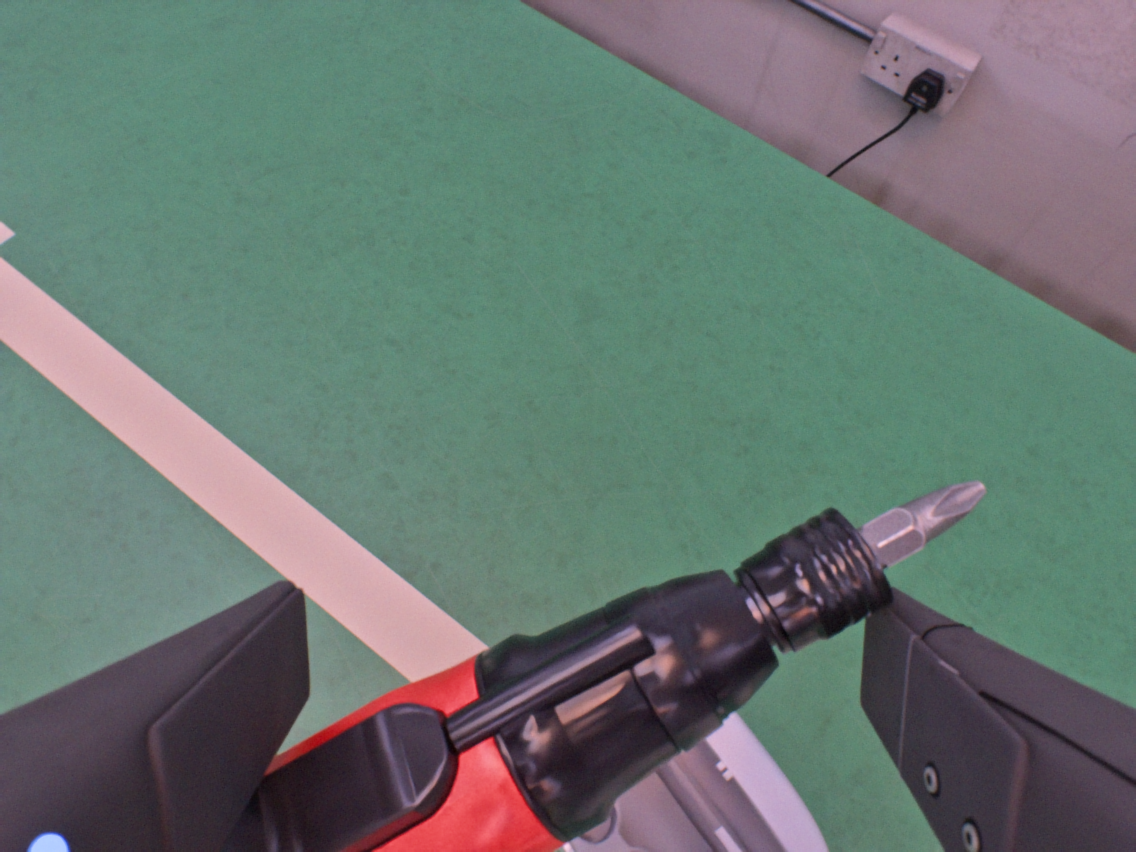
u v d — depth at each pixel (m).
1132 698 0.354
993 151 1.247
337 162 0.464
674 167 0.479
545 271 0.438
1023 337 0.439
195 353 0.402
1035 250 1.317
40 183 0.444
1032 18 1.087
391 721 0.106
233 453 0.379
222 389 0.394
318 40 0.508
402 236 0.443
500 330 0.419
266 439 0.383
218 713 0.094
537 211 0.457
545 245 0.446
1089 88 1.103
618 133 0.489
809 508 0.385
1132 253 1.221
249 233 0.437
